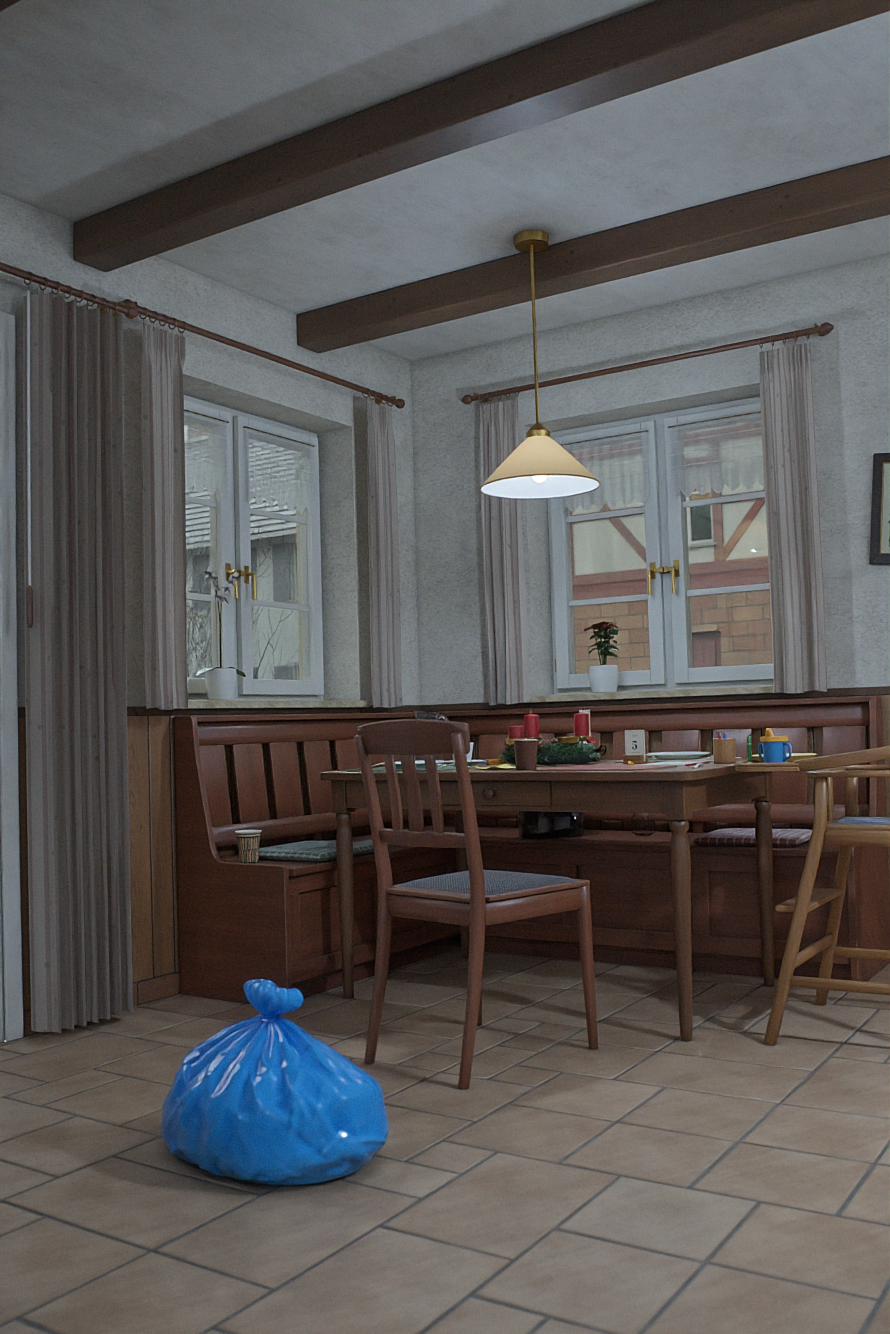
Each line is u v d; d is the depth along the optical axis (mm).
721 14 2597
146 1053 3264
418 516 5348
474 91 2951
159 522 3933
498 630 4994
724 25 2593
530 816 4486
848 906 3793
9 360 3540
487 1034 3374
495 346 5148
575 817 4495
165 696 3914
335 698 5009
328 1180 2310
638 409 4850
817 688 4266
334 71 2955
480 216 3851
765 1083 2834
